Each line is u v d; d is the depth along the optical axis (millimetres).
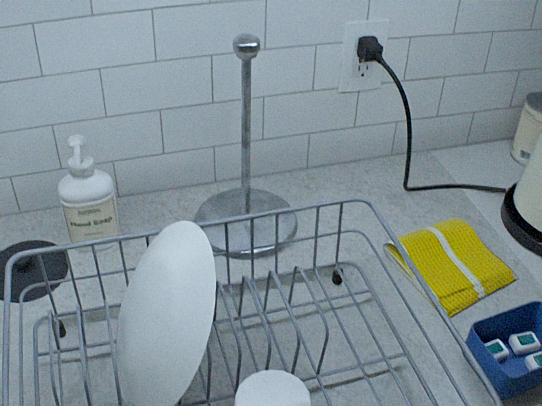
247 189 820
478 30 910
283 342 701
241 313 734
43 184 855
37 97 771
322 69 875
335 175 963
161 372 528
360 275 791
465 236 834
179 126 864
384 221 686
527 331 714
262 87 865
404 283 781
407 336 711
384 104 947
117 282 767
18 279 754
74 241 795
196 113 859
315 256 754
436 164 996
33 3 695
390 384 656
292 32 824
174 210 884
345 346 698
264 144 927
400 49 891
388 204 909
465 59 937
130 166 881
